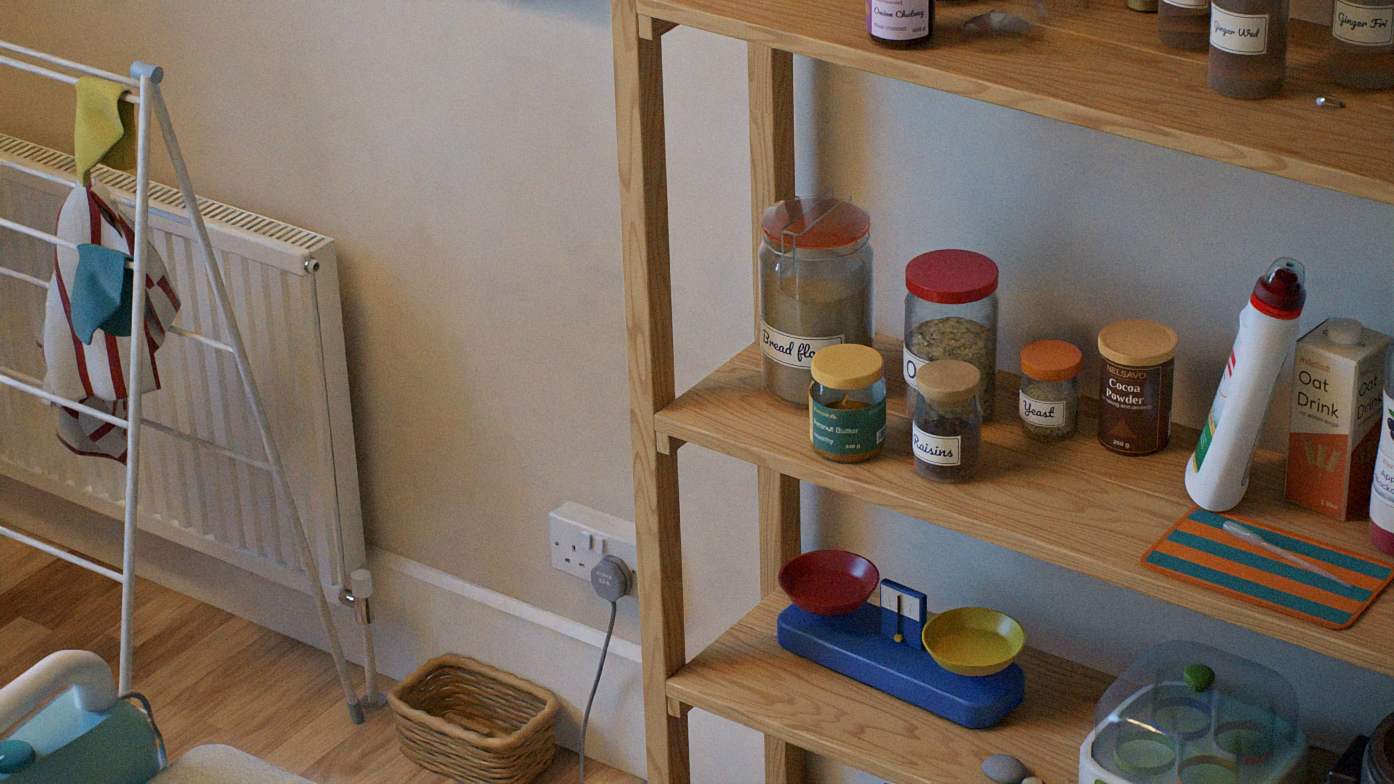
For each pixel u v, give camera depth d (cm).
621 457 401.3
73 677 277.3
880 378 335.3
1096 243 343.4
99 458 451.2
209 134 419.7
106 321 379.1
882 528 380.5
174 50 416.4
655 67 330.6
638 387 348.8
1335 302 329.0
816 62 354.8
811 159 361.5
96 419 404.6
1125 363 332.4
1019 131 342.8
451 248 402.4
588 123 379.1
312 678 445.3
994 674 359.4
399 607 436.8
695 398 351.6
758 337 368.7
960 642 359.6
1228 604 314.0
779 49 315.9
